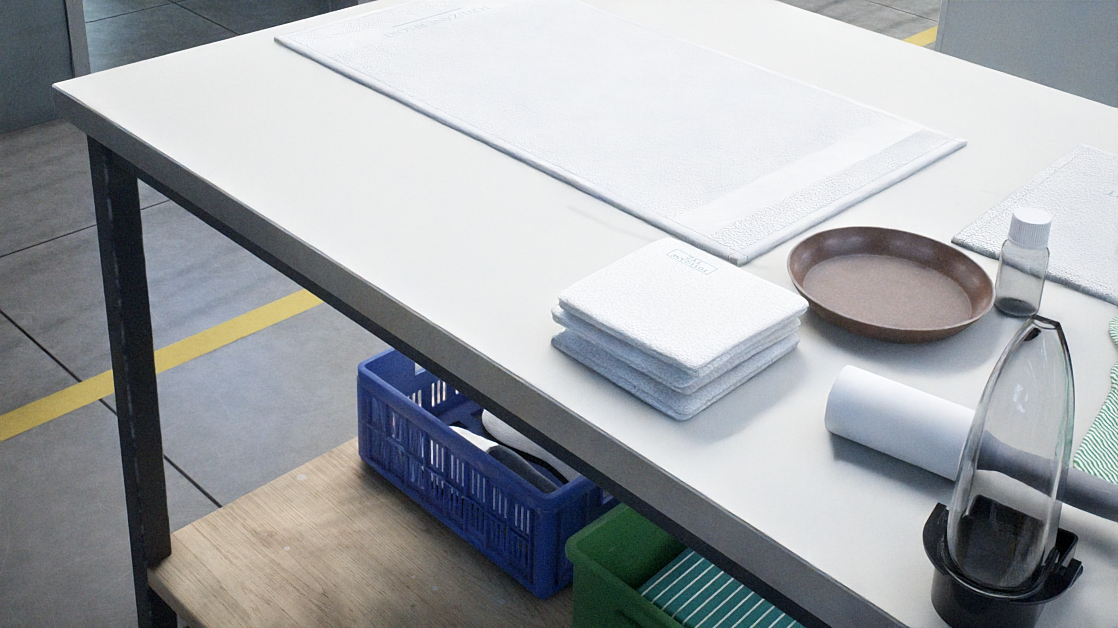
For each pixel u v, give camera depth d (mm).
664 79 1670
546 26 1826
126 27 4270
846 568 916
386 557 1873
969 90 1681
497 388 1123
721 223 1336
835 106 1607
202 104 1568
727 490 983
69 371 2618
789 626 1675
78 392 2555
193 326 2764
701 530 986
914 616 880
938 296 1225
